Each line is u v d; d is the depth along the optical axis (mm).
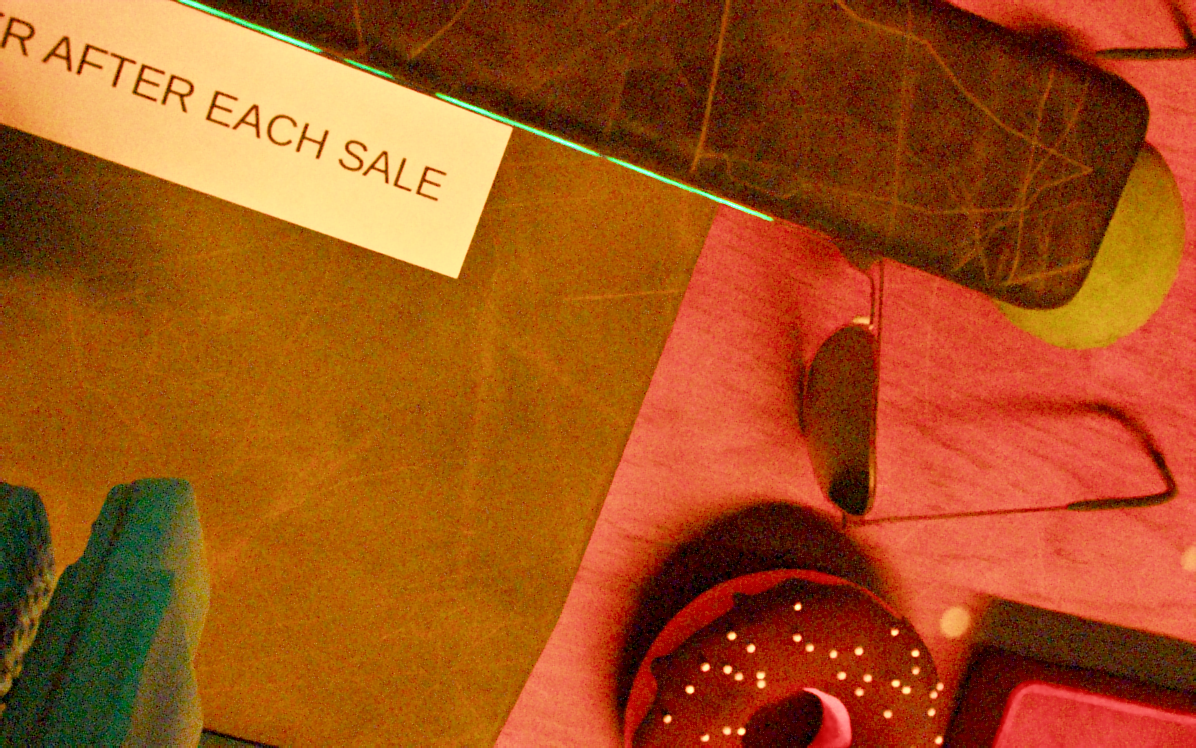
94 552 249
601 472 348
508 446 342
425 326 333
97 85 310
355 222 325
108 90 310
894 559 582
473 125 327
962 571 589
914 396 572
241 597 339
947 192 223
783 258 551
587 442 346
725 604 540
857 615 543
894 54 218
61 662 230
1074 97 225
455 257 331
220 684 348
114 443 324
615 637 564
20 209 311
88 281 317
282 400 330
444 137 326
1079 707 607
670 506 559
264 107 317
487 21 205
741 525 566
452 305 334
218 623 341
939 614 591
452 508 342
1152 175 515
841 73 216
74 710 221
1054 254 228
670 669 536
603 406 345
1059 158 226
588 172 335
